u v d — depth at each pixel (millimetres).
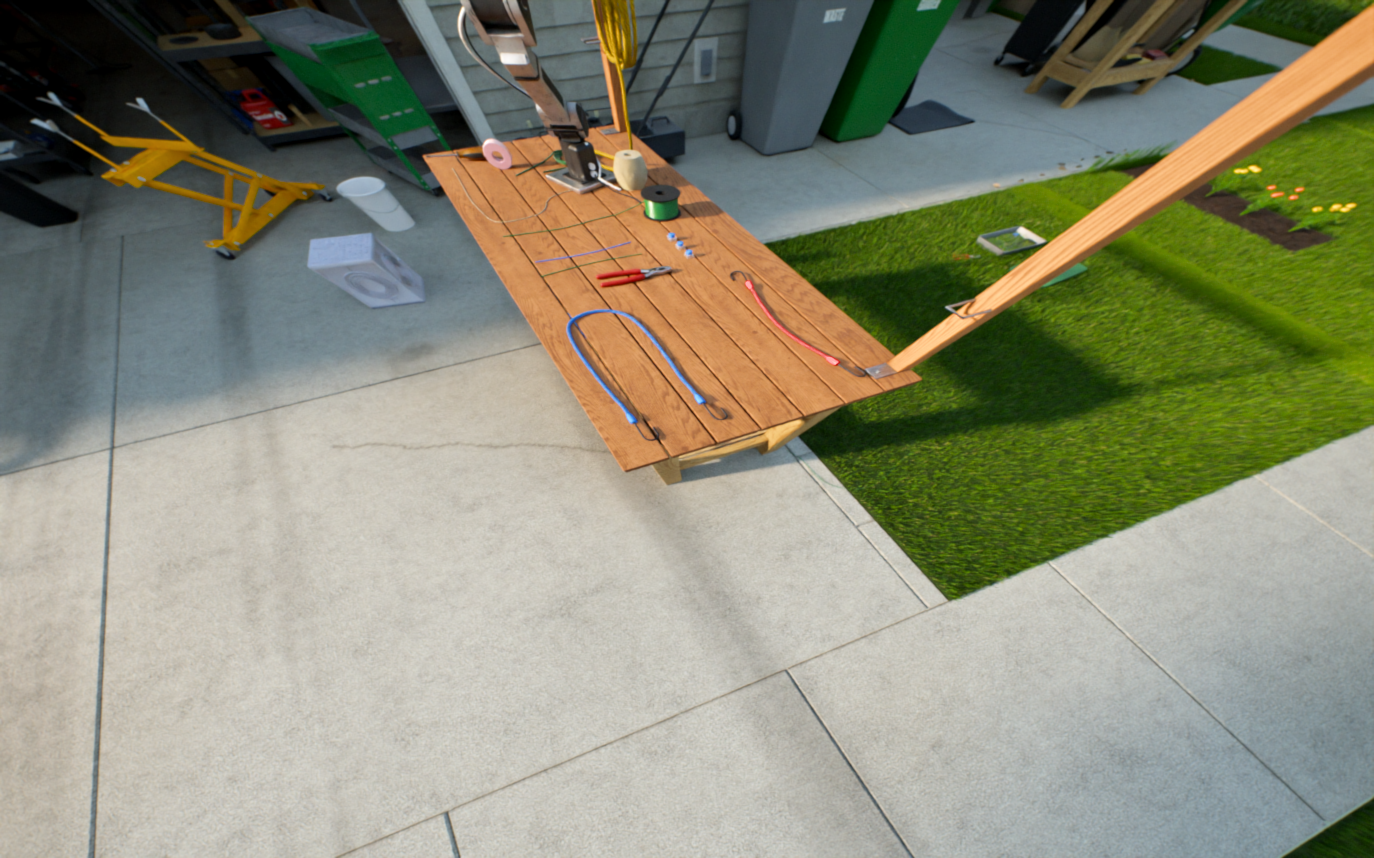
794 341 653
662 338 655
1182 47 2639
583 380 613
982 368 1629
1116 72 2621
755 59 2064
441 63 1805
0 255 1994
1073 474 1417
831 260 1976
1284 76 211
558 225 803
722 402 594
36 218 2053
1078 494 1371
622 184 850
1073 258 340
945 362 1680
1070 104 2779
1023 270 377
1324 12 3701
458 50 1795
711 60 2163
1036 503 1371
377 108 1761
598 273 733
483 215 818
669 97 2296
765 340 654
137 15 1960
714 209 831
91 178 2334
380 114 1785
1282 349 1704
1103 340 1744
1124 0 2710
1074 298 1843
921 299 1854
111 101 2811
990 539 1313
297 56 1644
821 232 2103
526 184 874
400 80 1728
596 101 2193
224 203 1883
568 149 791
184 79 2261
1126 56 2684
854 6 1769
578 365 627
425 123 1913
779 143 2399
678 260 751
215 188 2289
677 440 562
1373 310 1828
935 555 1287
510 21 509
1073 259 343
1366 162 2450
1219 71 3082
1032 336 1744
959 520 1318
